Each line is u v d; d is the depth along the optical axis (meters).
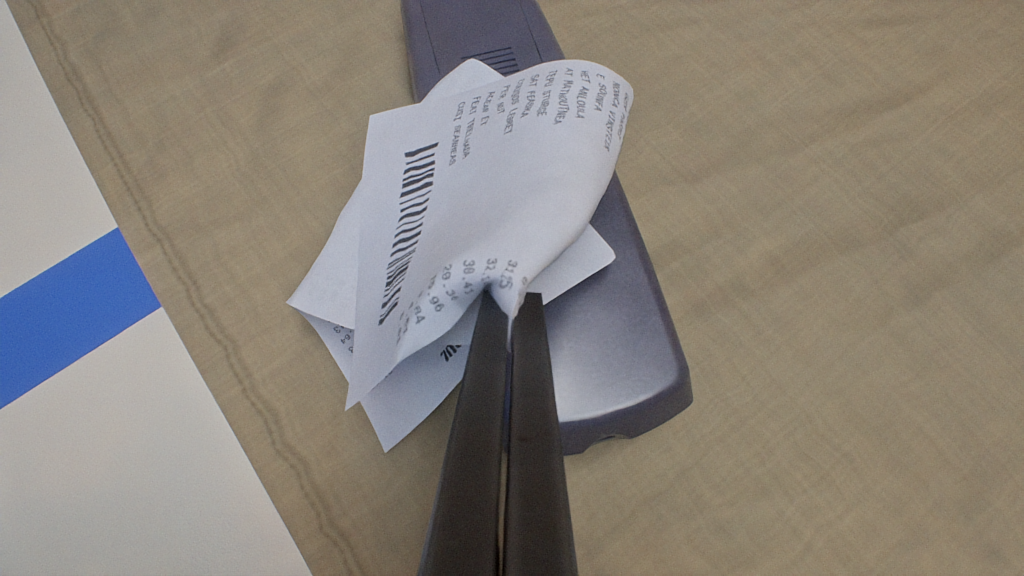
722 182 0.177
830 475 0.145
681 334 0.159
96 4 0.209
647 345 0.134
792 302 0.162
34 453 0.150
